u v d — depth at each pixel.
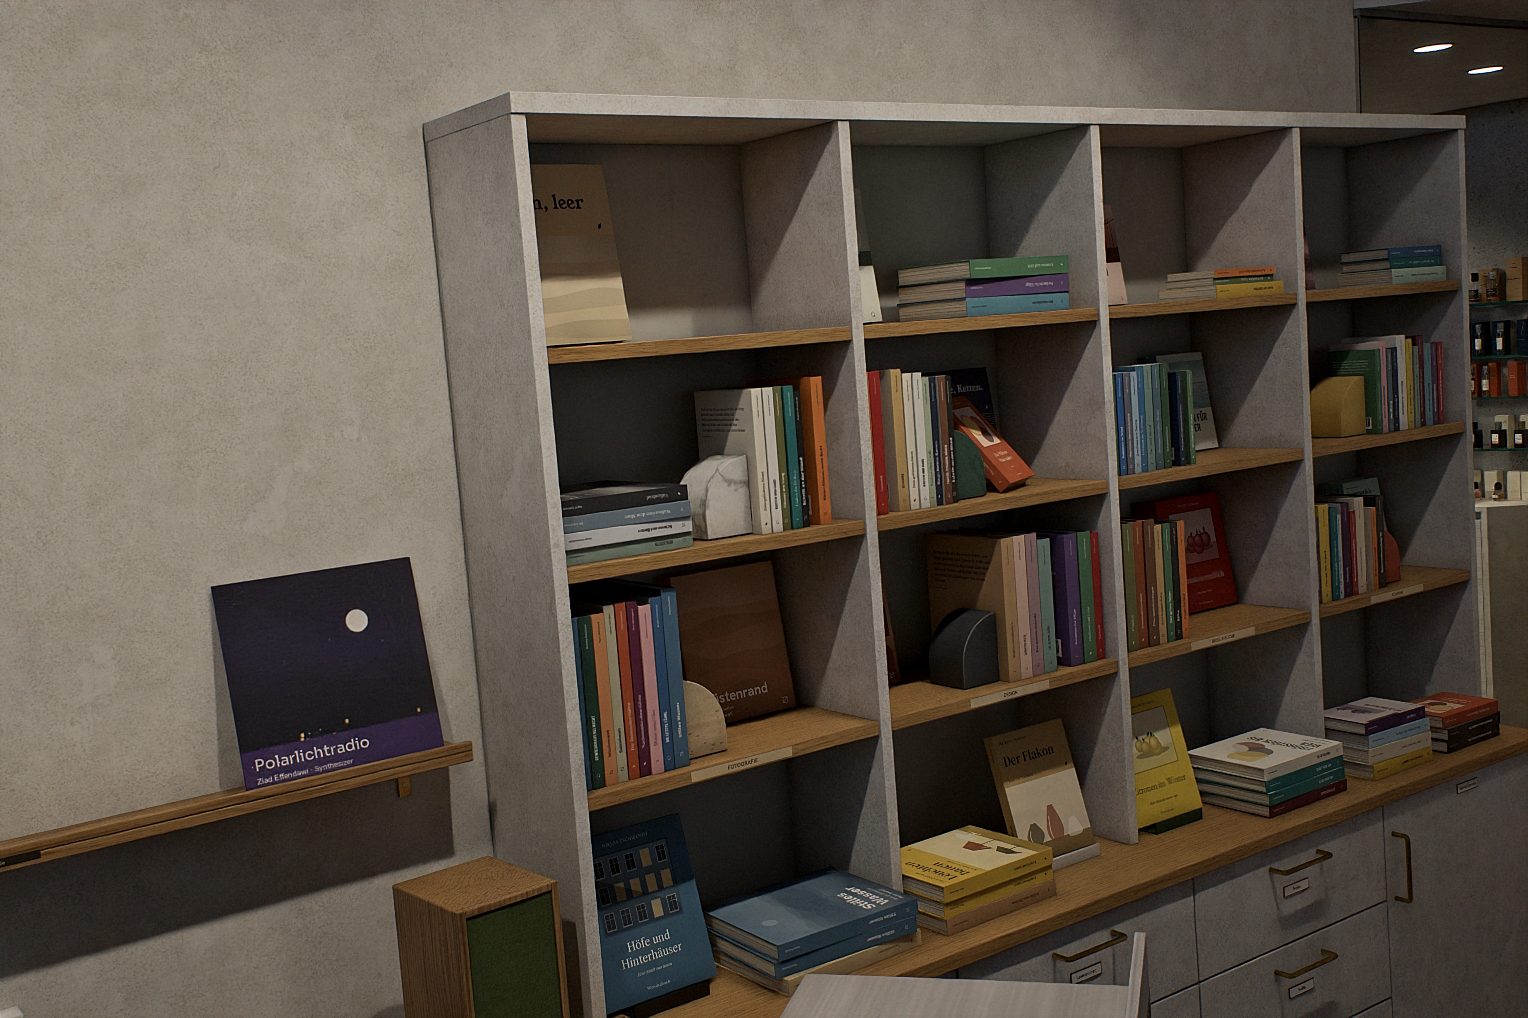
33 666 2.264
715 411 2.716
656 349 2.487
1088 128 3.023
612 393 2.771
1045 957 2.831
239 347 2.412
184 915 2.398
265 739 2.402
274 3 2.424
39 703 2.270
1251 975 3.167
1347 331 3.978
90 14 2.276
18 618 2.250
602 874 2.581
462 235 2.498
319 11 2.464
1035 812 3.096
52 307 2.260
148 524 2.345
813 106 2.635
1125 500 3.537
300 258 2.460
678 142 2.802
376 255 2.530
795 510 2.684
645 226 2.797
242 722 2.388
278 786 2.369
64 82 2.259
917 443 2.834
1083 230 3.062
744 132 2.737
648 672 2.528
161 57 2.333
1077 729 3.236
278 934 2.481
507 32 2.647
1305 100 3.869
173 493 2.364
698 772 2.562
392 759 2.471
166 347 2.351
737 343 2.575
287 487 2.462
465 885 2.420
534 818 2.544
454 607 2.630
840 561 2.811
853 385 2.722
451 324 2.569
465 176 2.465
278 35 2.429
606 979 2.539
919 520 2.814
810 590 2.893
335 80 2.482
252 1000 2.462
